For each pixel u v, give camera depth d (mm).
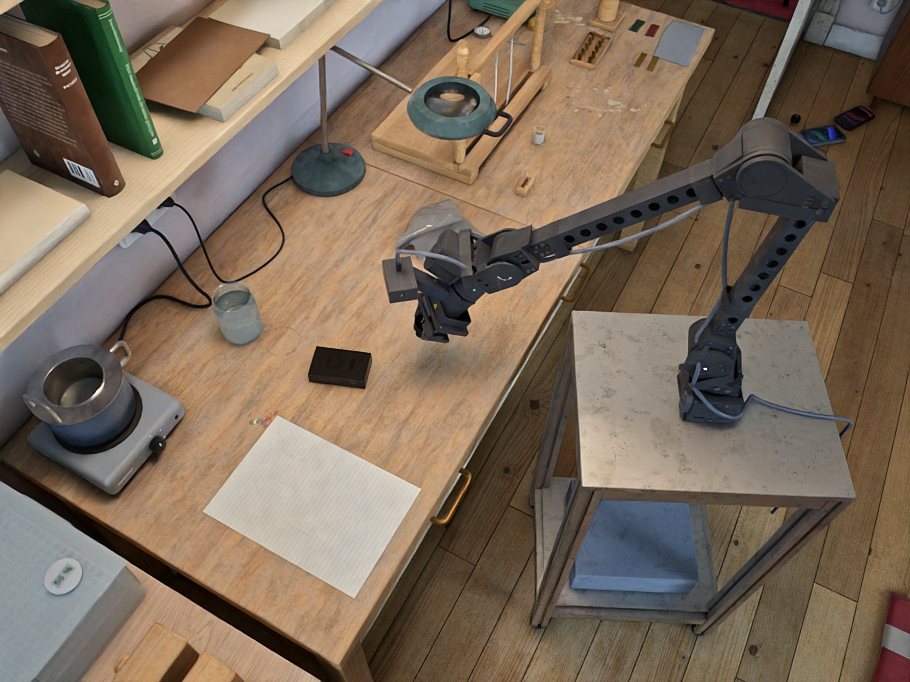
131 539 1220
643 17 2112
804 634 1975
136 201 1044
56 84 897
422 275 1210
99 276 1369
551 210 1662
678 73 1961
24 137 1038
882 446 2302
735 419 1348
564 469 2249
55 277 963
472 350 1442
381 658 1933
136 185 1063
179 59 1189
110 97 1028
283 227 1624
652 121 1845
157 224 1453
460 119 1357
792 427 1339
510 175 1726
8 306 935
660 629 1981
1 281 935
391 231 1620
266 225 1627
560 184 1711
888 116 3238
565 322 2566
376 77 1935
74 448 1246
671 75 1955
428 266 1206
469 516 2160
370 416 1356
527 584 2048
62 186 1061
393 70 1953
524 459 2266
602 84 1929
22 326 933
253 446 1318
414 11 2018
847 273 2710
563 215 1654
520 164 1748
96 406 1181
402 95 1893
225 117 1140
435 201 1675
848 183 2986
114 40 941
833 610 2012
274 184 1701
